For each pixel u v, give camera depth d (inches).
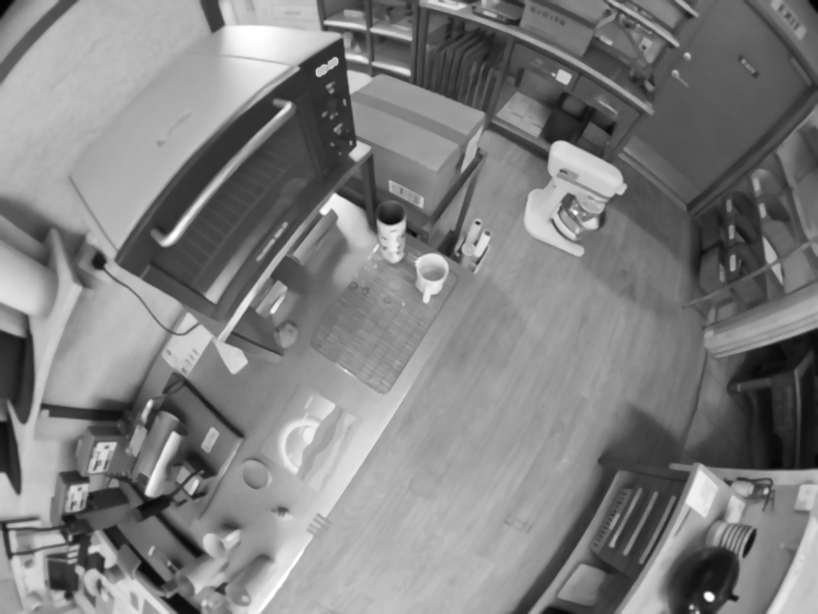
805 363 36.89
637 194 81.15
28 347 9.35
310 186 21.17
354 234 37.28
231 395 31.80
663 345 68.33
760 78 24.69
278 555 27.28
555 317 68.89
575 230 66.91
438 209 38.62
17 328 8.58
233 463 29.82
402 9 73.87
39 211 10.41
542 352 66.69
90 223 10.08
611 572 46.05
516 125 78.12
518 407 63.49
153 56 12.71
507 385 64.62
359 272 36.04
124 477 26.58
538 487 59.05
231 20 75.05
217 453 28.56
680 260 75.87
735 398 64.78
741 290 50.88
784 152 32.27
